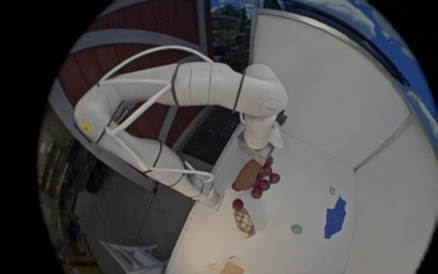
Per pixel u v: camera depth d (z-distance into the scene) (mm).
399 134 270
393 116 263
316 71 456
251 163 492
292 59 467
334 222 640
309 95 614
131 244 1037
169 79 109
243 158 869
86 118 54
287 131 971
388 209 310
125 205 1308
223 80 129
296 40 352
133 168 1034
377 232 335
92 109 58
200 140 1923
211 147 1859
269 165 778
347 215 661
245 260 561
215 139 1937
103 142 103
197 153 1800
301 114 768
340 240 575
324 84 495
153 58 670
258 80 130
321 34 247
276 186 779
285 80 608
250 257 570
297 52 414
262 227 657
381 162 485
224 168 828
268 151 340
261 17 291
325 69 414
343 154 832
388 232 233
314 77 495
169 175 259
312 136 880
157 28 423
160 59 756
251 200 733
